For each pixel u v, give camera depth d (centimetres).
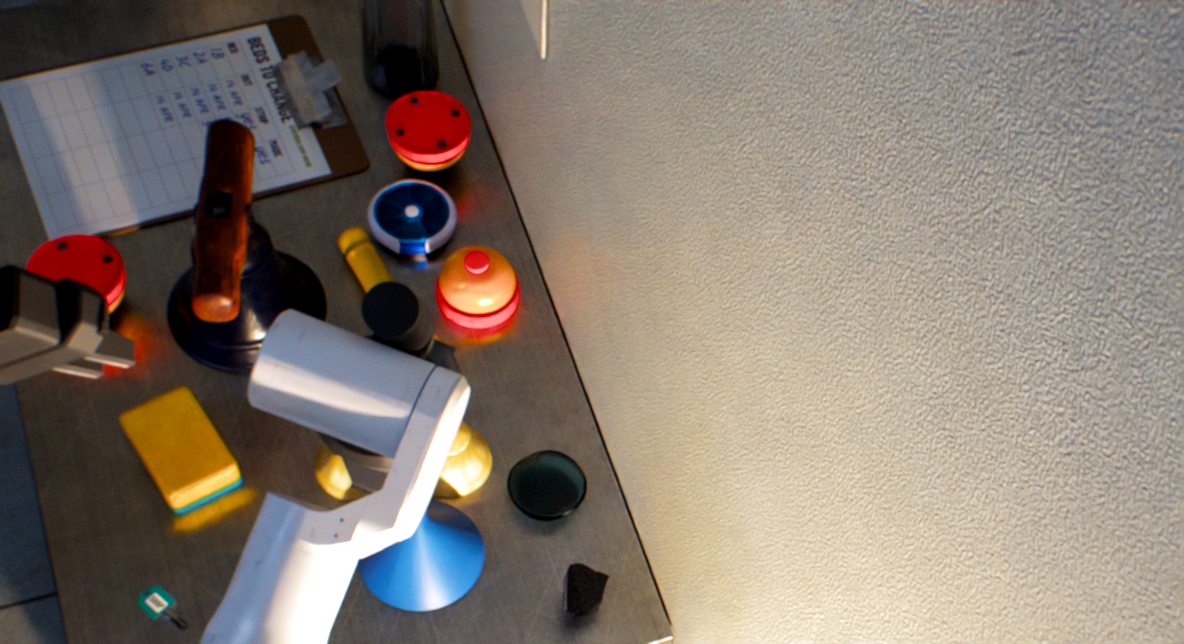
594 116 126.7
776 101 87.0
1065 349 63.4
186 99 166.2
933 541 82.0
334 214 163.3
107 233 157.2
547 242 158.4
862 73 75.1
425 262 162.5
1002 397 70.0
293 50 171.7
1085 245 59.8
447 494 150.3
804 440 97.7
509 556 149.1
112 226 157.6
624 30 112.0
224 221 140.5
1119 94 55.0
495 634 145.3
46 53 166.2
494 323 160.0
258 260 146.3
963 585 79.7
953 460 76.9
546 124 144.5
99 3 170.4
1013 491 71.4
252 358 152.5
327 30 174.2
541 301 162.8
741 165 95.4
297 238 161.2
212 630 95.1
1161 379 57.2
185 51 169.0
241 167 144.5
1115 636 65.7
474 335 159.5
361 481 115.3
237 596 95.1
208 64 168.8
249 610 94.5
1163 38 51.8
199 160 163.0
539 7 132.3
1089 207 58.9
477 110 172.7
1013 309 66.8
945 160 69.2
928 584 84.3
